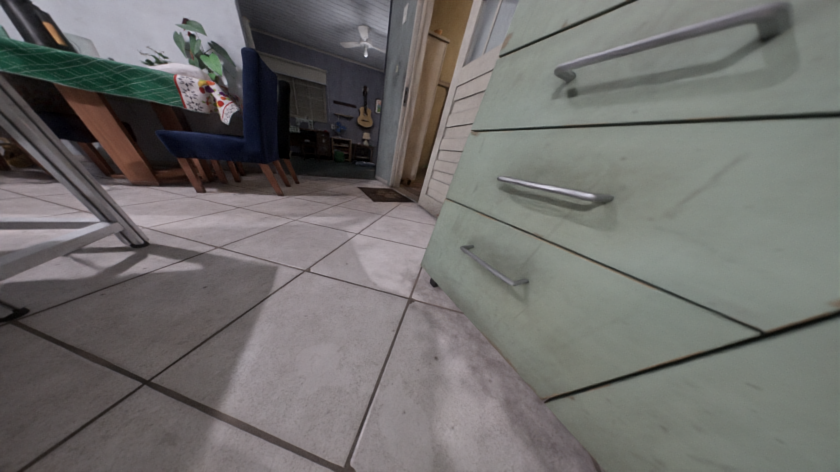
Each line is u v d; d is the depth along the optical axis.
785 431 0.136
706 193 0.152
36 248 0.425
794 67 0.120
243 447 0.267
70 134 1.121
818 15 0.113
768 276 0.135
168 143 1.014
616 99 0.190
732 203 0.143
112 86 0.871
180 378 0.330
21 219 0.520
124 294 0.470
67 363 0.329
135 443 0.259
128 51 1.332
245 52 0.882
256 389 0.329
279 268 0.636
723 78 0.141
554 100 0.237
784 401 0.135
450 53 2.047
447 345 0.453
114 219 0.566
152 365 0.342
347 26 2.716
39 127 0.428
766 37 0.125
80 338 0.368
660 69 0.165
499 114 0.306
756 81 0.131
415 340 0.454
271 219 0.993
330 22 2.679
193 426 0.280
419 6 1.399
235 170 1.543
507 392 0.375
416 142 2.245
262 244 0.760
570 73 0.211
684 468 0.178
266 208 1.129
